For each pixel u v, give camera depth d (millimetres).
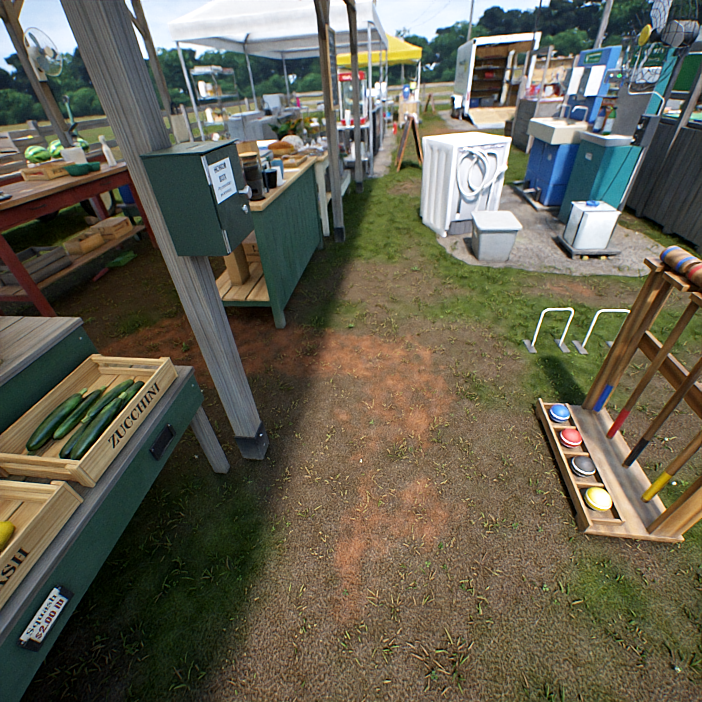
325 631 1086
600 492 1249
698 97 3118
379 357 2143
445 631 1067
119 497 917
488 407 1772
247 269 2565
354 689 978
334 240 3759
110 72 743
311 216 3150
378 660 1023
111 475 894
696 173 3057
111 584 1229
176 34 5285
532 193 4482
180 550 1307
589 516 1235
